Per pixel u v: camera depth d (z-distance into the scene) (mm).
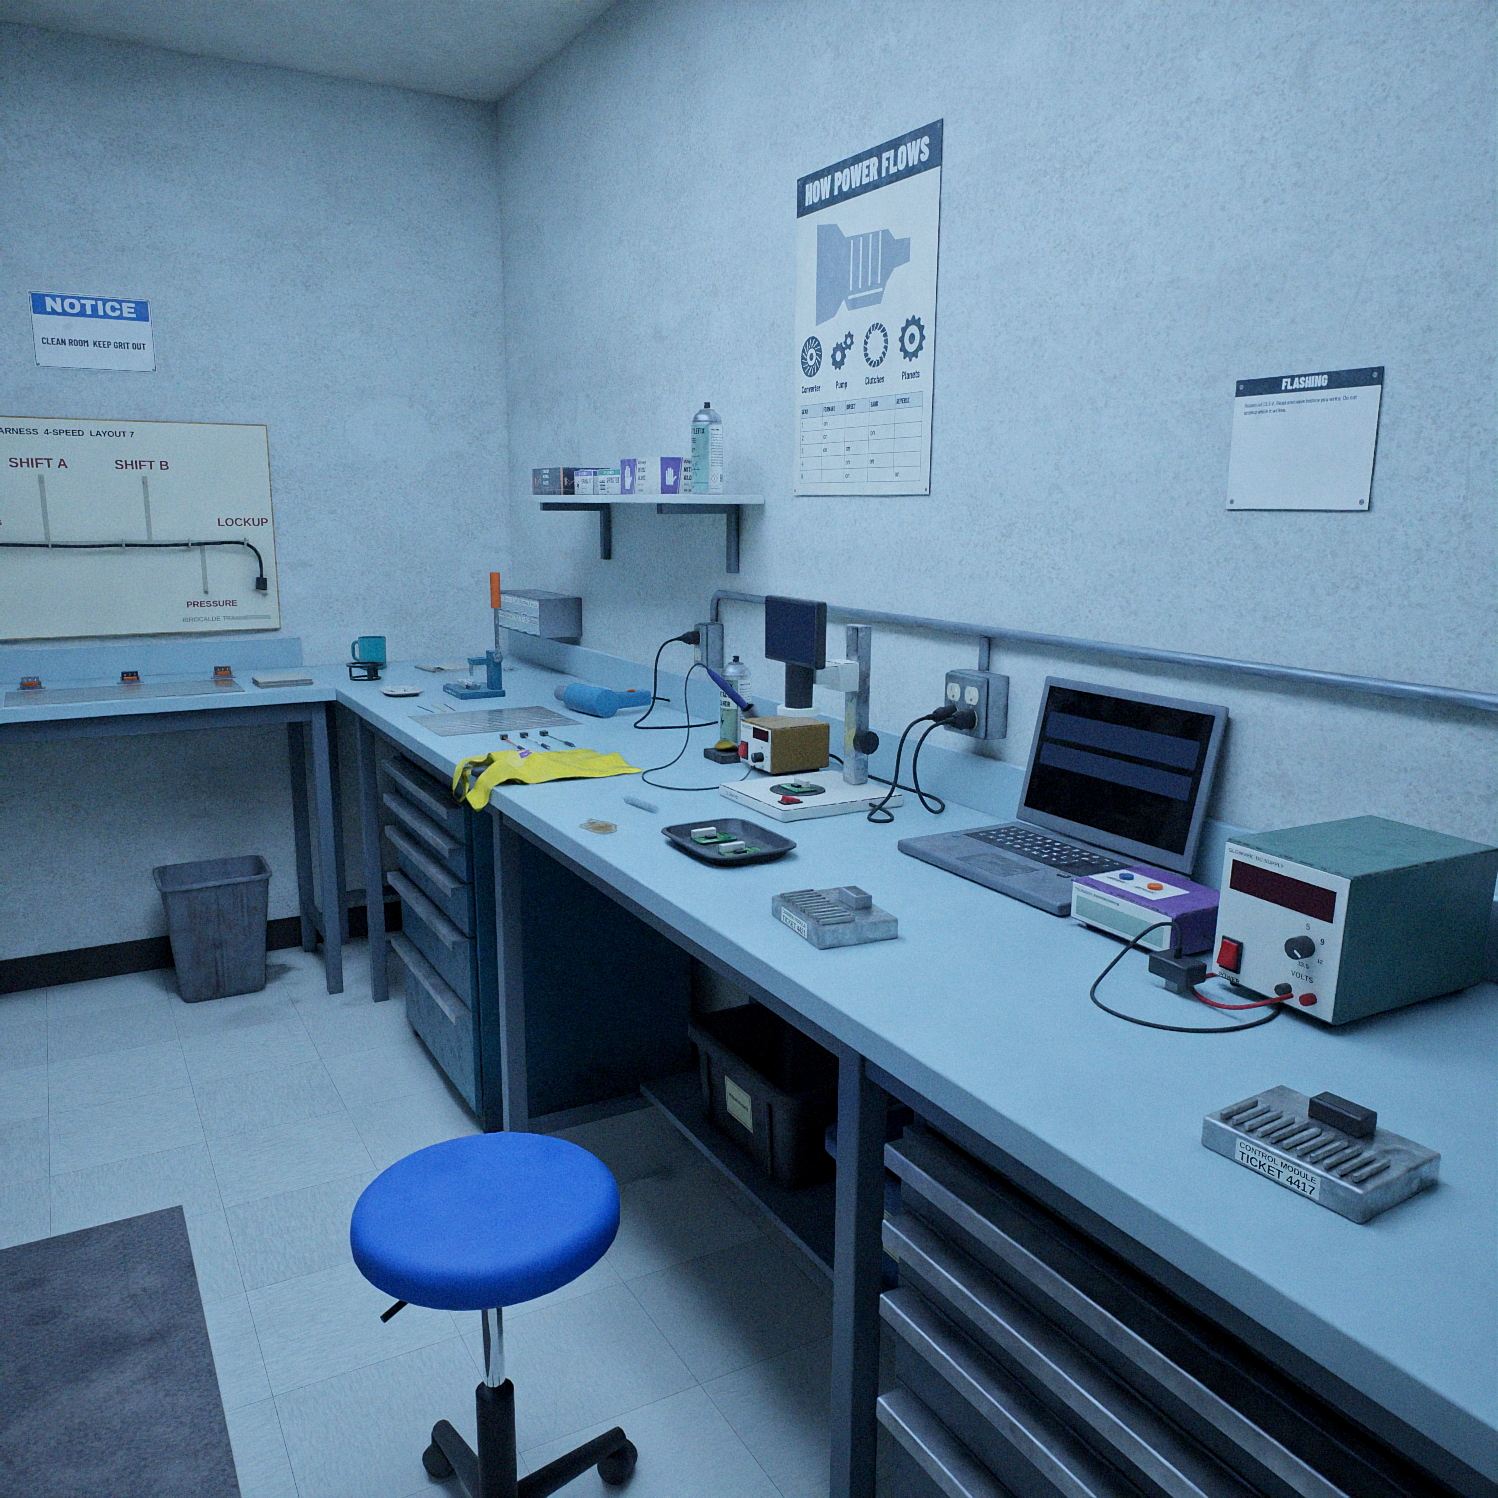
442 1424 1813
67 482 3410
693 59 2717
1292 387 1504
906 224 2120
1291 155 1481
